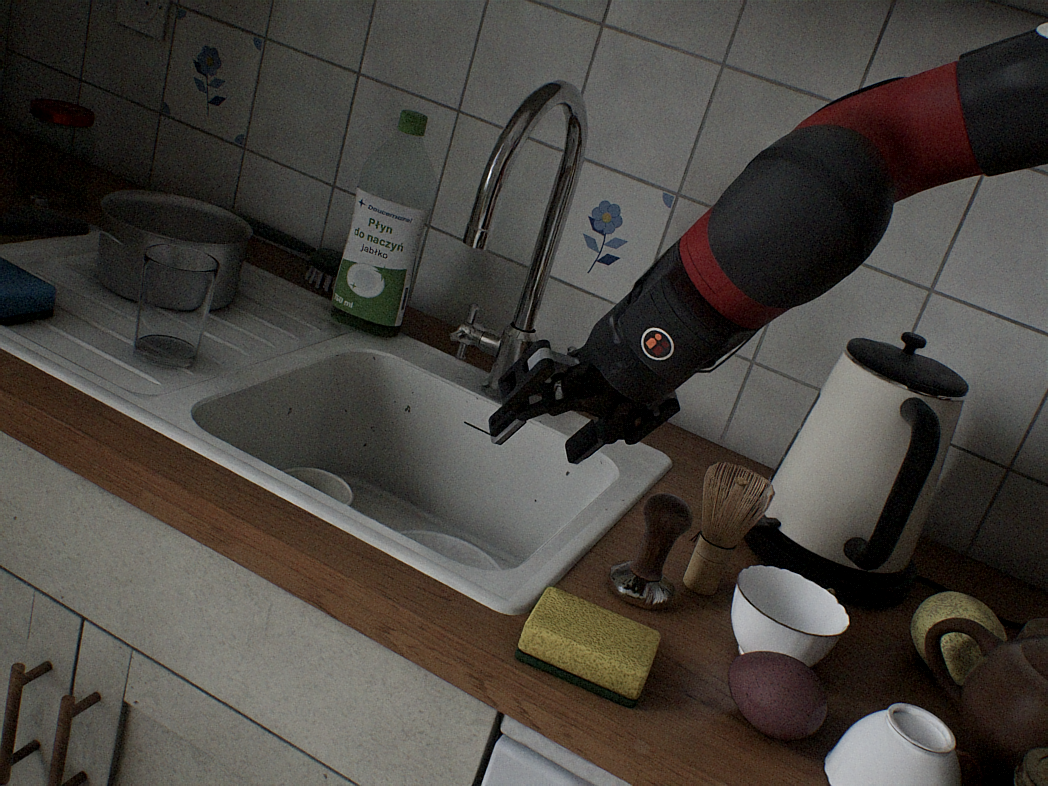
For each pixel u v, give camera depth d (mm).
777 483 1085
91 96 1589
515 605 866
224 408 1069
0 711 1096
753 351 1276
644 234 1297
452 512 1275
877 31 1143
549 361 781
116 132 1586
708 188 1253
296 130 1460
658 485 1161
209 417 1051
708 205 1259
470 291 1410
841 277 694
